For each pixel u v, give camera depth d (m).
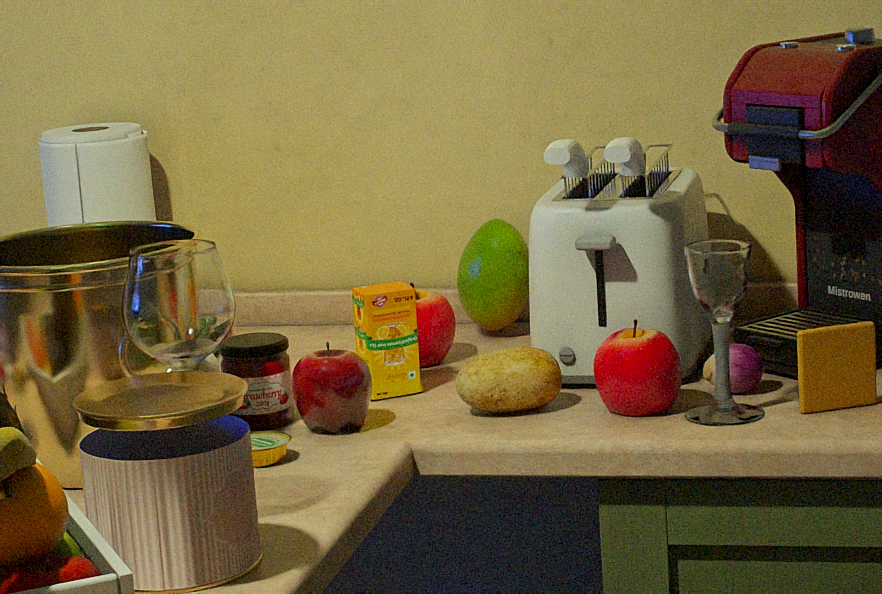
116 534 1.449
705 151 2.150
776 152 1.876
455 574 2.322
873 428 1.732
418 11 2.190
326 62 2.226
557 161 1.844
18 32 2.304
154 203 2.310
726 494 1.748
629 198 1.915
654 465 1.742
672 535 1.768
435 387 1.970
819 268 1.996
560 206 1.905
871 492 1.718
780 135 1.849
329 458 1.757
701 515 1.757
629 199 1.914
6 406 1.437
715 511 1.754
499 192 2.212
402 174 2.234
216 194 2.290
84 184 2.173
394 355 1.932
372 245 2.260
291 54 2.234
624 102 2.159
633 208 1.880
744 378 1.852
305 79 2.236
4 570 1.351
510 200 2.211
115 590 1.287
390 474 1.721
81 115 2.308
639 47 2.142
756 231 2.155
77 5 2.280
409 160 2.228
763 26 2.107
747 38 2.114
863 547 1.738
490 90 2.190
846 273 1.968
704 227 2.028
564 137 2.182
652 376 1.795
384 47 2.207
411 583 2.337
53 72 2.304
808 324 1.945
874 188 1.920
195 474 1.437
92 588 1.281
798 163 1.857
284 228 2.280
